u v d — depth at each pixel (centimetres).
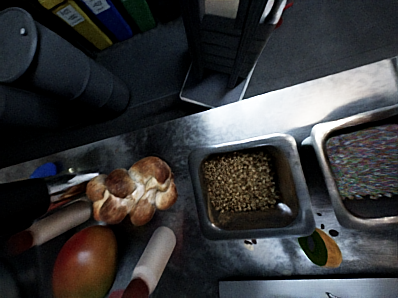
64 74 73.2
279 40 104.2
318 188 18.8
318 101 21.0
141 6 107.3
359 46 93.2
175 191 23.0
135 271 17.8
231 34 59.3
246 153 21.7
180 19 122.3
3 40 63.3
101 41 130.2
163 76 124.3
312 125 21.1
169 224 25.6
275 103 22.3
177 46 122.2
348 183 17.6
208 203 20.6
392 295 15.7
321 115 20.8
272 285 19.6
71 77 76.6
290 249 21.2
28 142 159.5
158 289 25.7
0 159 169.2
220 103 90.5
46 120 129.2
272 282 19.9
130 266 27.1
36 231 21.3
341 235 19.9
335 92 20.5
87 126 141.5
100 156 29.5
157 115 124.5
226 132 23.9
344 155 17.4
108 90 102.3
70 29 122.5
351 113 20.0
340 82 20.4
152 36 128.0
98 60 140.8
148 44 128.6
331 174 15.0
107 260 22.0
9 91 106.3
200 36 62.4
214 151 17.8
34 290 24.0
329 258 15.6
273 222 17.1
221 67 85.3
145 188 21.4
